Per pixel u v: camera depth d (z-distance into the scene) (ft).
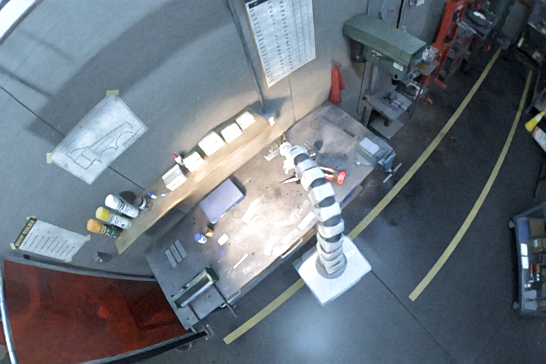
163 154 3.767
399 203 7.285
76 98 2.041
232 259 4.668
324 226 2.772
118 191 3.545
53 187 2.478
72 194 2.827
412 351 5.311
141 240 4.939
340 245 2.987
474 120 7.872
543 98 6.335
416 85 7.949
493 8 8.281
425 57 5.387
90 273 4.053
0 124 1.377
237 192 5.070
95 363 2.503
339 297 6.527
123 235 3.702
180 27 2.367
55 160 2.285
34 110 1.676
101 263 4.364
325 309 6.462
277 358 6.077
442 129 8.023
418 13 5.523
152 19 2.045
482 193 6.661
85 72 1.921
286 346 6.196
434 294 5.863
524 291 4.389
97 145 2.699
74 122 2.214
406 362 5.209
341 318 6.253
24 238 2.412
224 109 4.011
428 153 7.754
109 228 3.381
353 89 6.629
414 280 6.208
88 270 4.155
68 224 3.071
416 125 8.324
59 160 2.338
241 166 5.722
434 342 5.234
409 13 5.234
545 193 5.772
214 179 5.342
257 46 3.376
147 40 2.211
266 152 5.386
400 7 4.579
